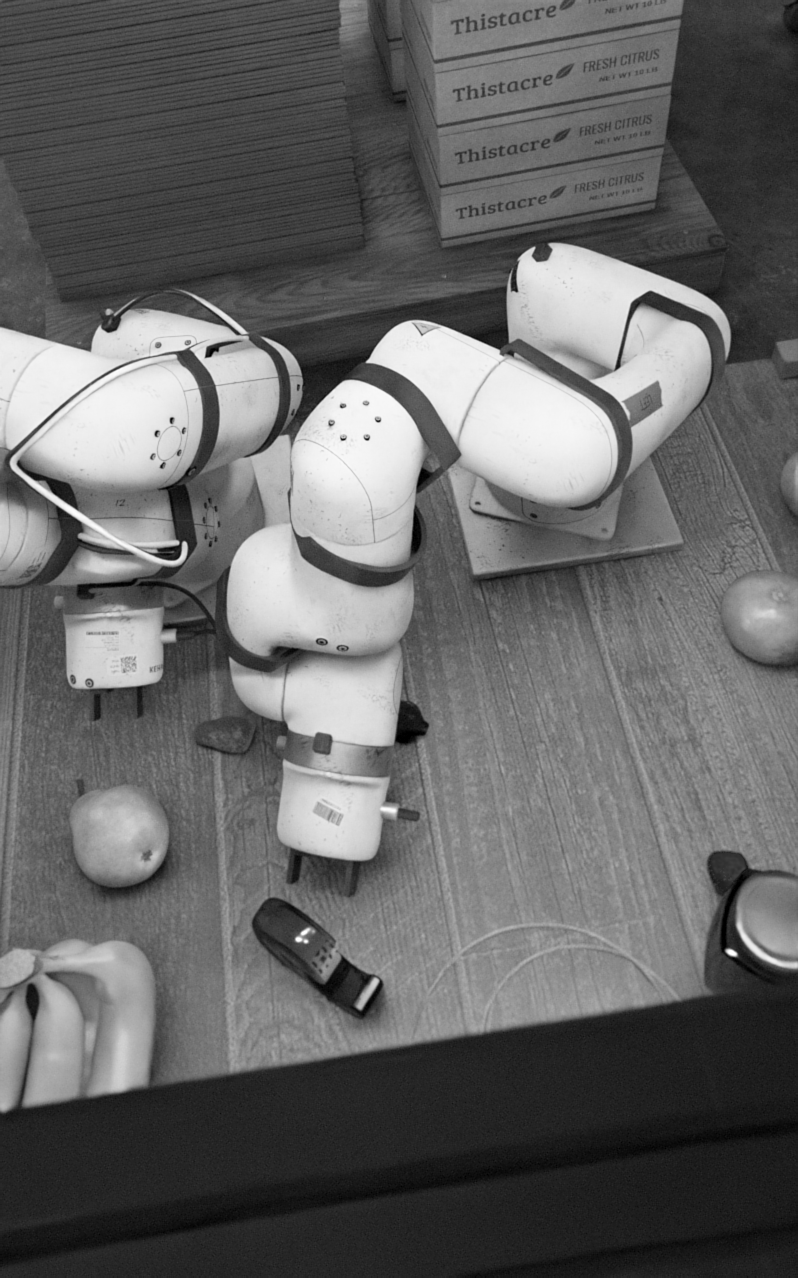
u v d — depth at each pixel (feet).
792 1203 0.376
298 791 2.789
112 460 2.263
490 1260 0.373
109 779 3.205
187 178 6.665
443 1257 0.375
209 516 3.056
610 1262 0.356
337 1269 0.376
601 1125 0.375
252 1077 0.395
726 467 3.682
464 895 2.918
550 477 2.359
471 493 3.656
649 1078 0.382
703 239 7.030
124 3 5.861
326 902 2.939
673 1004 0.399
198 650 3.435
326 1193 0.374
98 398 2.271
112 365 2.342
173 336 2.955
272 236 7.102
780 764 3.056
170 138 6.445
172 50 6.078
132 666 3.005
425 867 2.971
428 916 2.894
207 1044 2.754
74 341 6.977
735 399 3.855
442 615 3.432
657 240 7.063
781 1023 0.389
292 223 7.048
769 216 7.695
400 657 2.868
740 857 2.860
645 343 2.831
